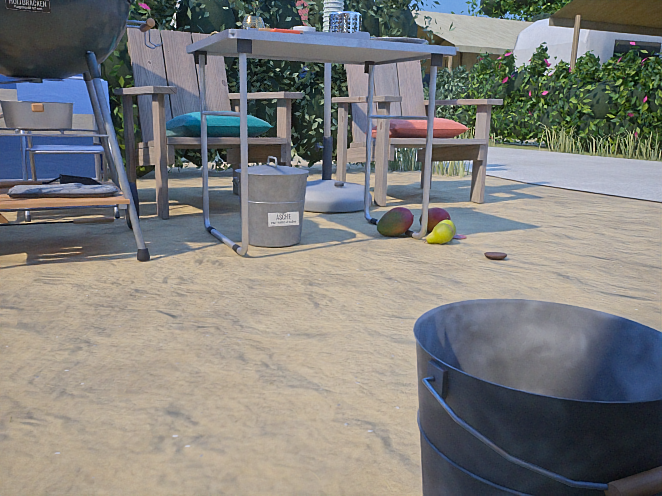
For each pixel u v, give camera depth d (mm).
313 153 4573
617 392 650
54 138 2708
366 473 789
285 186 2003
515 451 489
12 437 860
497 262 1933
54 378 1045
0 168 2646
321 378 1062
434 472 570
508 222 2679
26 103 1770
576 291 1638
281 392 1007
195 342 1217
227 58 3951
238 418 922
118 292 1528
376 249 2071
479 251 2078
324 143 2912
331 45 1832
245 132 1803
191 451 832
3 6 1556
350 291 1583
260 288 1603
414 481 775
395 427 904
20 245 2012
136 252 1957
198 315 1376
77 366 1093
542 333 699
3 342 1196
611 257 2047
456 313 683
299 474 783
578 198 3489
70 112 1875
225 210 2792
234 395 994
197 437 868
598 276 1791
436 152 3544
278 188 1997
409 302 1500
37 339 1211
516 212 2956
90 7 1668
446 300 1525
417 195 3465
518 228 2536
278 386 1029
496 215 2858
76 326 1286
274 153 2786
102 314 1362
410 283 1672
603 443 470
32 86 2491
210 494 740
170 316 1363
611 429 466
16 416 916
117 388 1011
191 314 1381
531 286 1679
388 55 2225
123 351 1163
